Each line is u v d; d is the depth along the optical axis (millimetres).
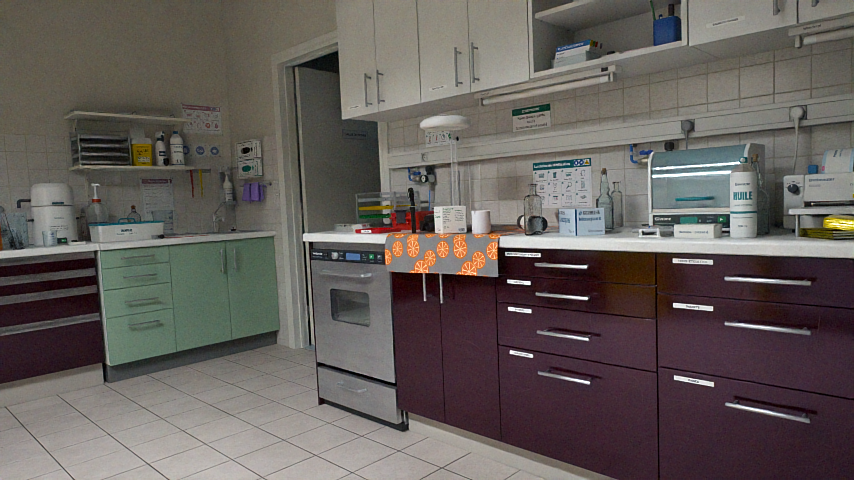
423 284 2324
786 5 1636
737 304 1553
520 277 2041
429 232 2487
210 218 4520
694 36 1813
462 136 2942
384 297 2555
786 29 1701
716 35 1769
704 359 1625
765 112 1944
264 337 4310
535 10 2231
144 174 4160
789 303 1477
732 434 1590
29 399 3272
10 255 3141
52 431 2799
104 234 3572
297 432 2653
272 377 3527
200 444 2565
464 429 2293
